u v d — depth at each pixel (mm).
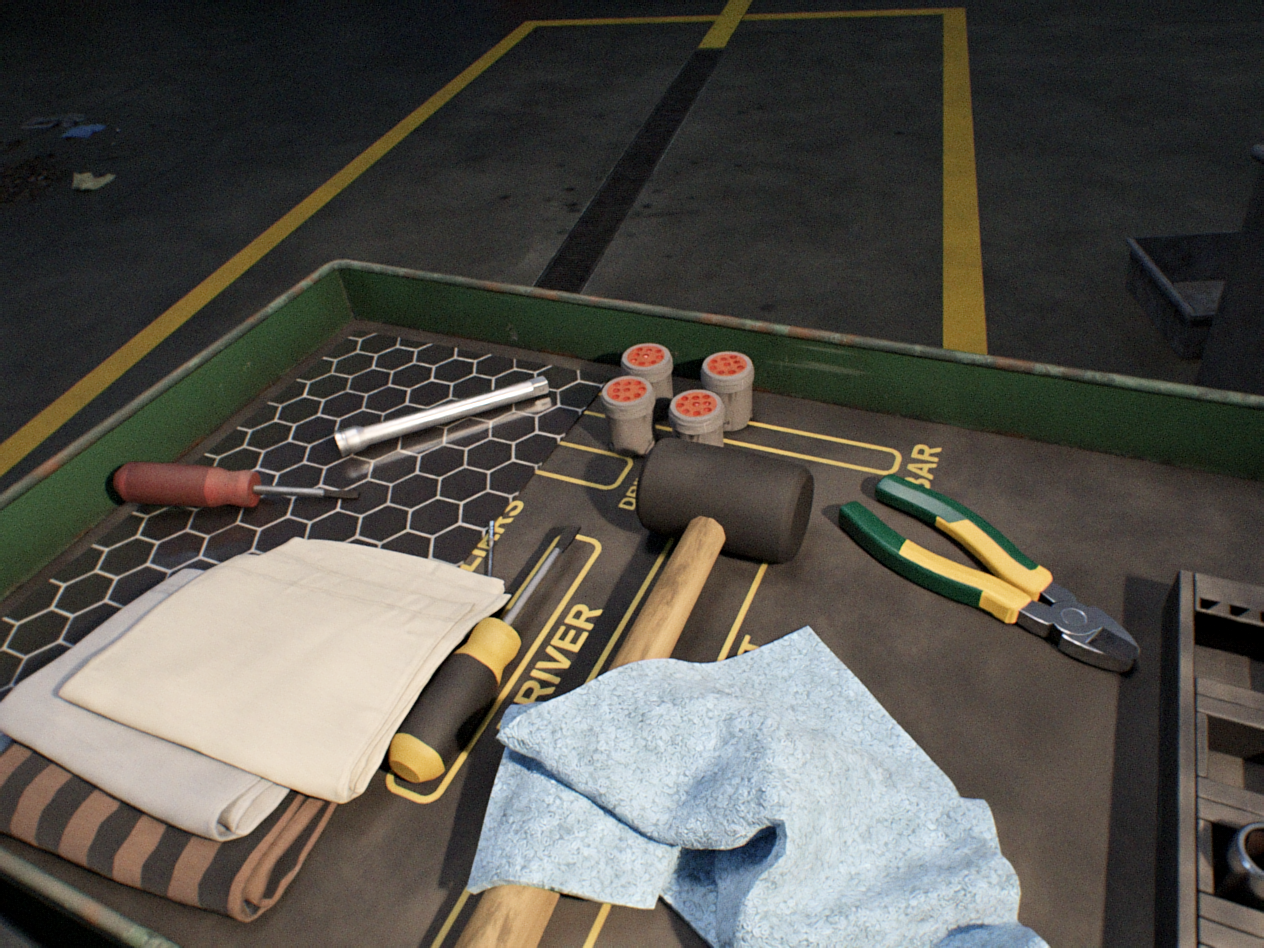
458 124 3678
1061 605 442
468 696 419
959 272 2393
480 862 355
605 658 457
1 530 523
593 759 359
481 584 497
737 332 603
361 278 724
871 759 382
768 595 481
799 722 407
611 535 527
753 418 602
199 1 6113
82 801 393
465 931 336
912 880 334
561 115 3651
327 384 676
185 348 2450
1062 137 3025
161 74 4714
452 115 3774
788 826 317
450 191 3138
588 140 3403
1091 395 526
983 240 2519
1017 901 324
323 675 419
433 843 389
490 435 609
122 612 479
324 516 559
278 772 383
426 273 691
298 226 3020
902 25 4199
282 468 601
